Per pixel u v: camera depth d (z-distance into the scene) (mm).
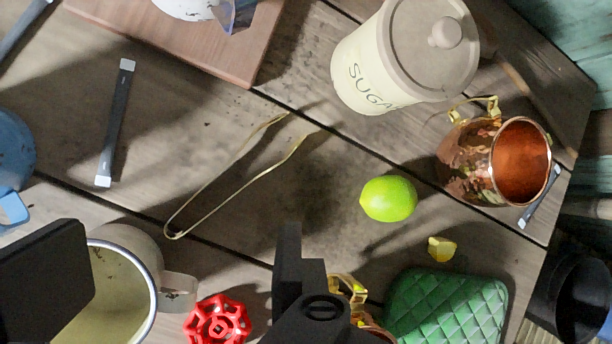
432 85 253
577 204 836
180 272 303
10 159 221
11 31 247
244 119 316
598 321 1003
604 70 452
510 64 395
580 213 834
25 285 82
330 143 344
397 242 372
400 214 323
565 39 434
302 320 63
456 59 259
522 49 424
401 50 243
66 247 99
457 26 233
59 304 95
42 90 263
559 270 957
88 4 255
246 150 318
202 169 306
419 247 382
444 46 234
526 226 436
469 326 396
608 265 1393
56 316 94
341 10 347
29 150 247
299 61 331
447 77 257
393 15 240
